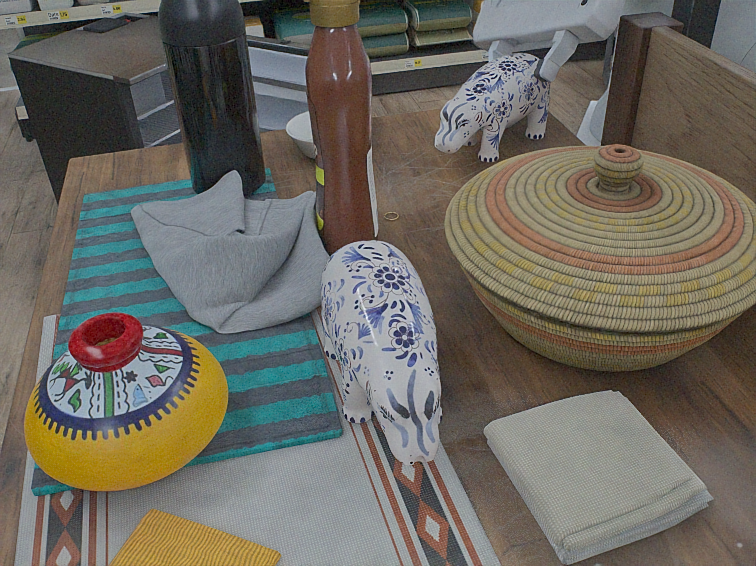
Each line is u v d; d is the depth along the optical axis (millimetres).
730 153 601
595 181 494
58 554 389
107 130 1778
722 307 422
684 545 380
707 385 475
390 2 2988
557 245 447
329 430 450
